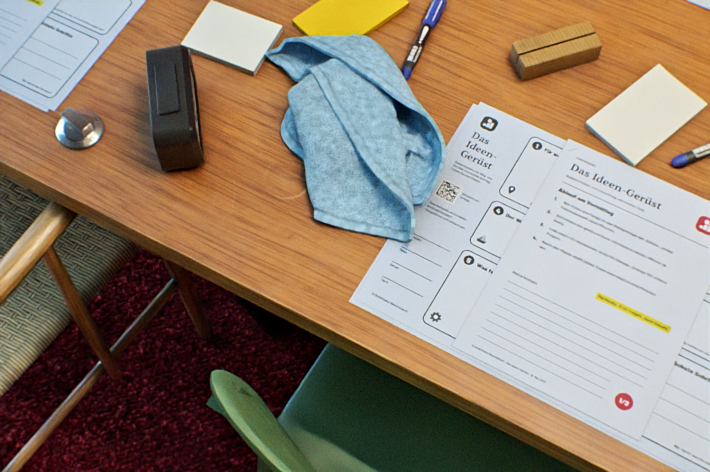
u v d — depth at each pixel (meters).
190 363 1.858
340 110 1.175
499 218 1.150
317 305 1.103
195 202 1.164
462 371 1.067
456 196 1.163
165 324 1.898
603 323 1.088
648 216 1.148
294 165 1.186
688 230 1.140
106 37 1.274
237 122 1.214
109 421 1.808
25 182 1.207
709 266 1.119
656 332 1.083
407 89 1.194
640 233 1.138
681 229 1.140
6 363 1.379
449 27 1.278
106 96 1.233
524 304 1.099
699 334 1.083
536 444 1.056
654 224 1.143
